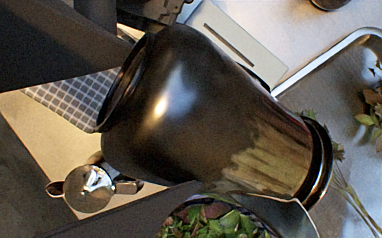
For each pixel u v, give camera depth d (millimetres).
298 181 123
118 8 289
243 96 106
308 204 131
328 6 404
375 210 451
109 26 187
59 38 109
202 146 98
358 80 437
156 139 92
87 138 443
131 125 93
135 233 69
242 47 316
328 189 449
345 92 438
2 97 438
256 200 121
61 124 441
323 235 453
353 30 433
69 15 105
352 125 442
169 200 87
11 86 119
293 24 432
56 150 444
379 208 451
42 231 400
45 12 97
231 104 101
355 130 442
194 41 101
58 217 446
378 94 395
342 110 440
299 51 435
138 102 93
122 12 304
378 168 446
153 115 90
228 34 315
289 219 125
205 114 95
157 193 86
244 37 316
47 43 109
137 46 127
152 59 99
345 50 432
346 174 447
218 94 98
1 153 421
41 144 443
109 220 66
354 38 414
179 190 95
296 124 128
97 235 61
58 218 444
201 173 105
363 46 433
